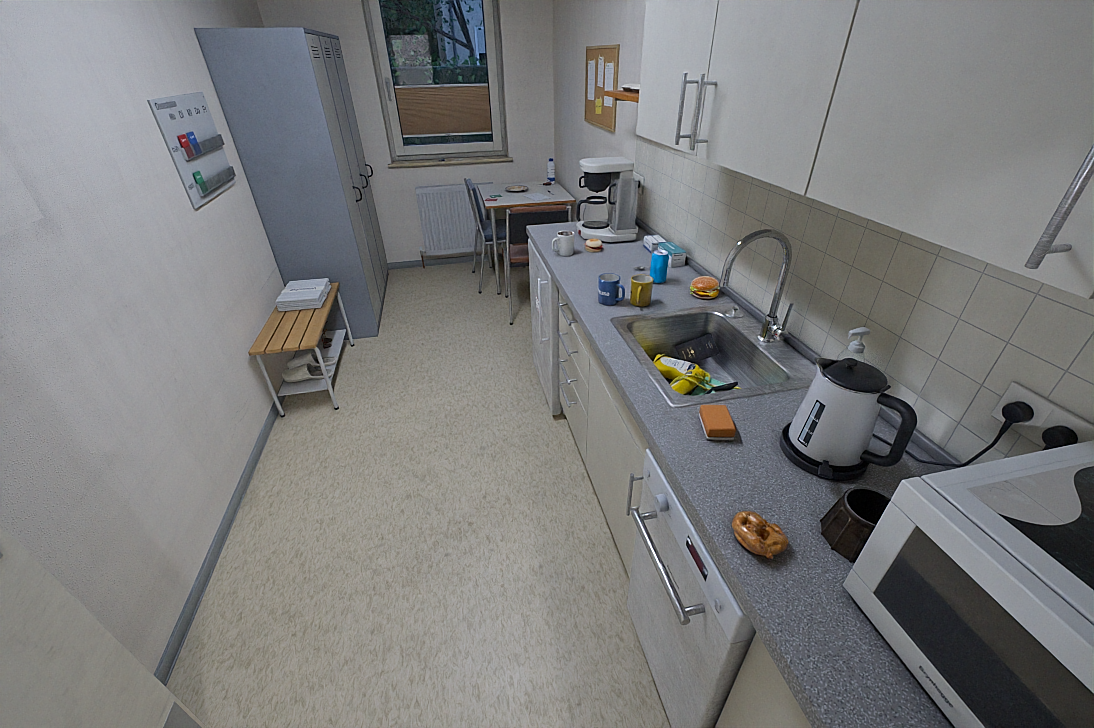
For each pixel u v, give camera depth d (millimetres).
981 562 562
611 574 1808
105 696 1073
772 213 1490
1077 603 503
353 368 3033
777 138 964
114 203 1587
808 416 1005
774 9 925
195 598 1713
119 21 1743
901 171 714
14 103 1258
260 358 2424
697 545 973
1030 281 845
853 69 771
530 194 3761
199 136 2193
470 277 4258
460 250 4404
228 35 2339
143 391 1604
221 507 1982
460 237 4340
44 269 1281
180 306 1883
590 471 1996
